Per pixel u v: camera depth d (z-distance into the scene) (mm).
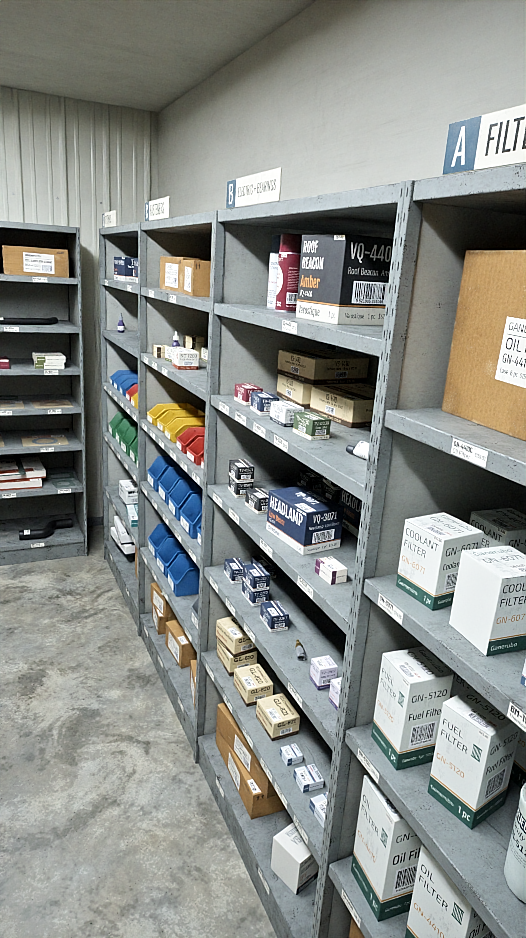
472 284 1051
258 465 2117
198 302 2004
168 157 3708
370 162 1890
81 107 3664
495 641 992
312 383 1809
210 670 2155
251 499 1856
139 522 2992
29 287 3798
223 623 2159
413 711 1196
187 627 2391
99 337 4101
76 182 3769
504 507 1342
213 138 3035
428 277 1086
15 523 4101
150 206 2430
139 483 2931
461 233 1086
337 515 1608
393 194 1060
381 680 1267
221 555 2165
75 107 3648
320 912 1499
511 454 881
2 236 3657
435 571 1106
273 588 2028
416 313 1098
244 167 2728
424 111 1656
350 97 1961
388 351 1097
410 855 1294
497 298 999
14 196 3660
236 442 2056
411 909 1247
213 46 2608
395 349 1095
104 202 3865
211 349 1917
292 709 1885
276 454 2133
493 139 852
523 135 806
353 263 1359
